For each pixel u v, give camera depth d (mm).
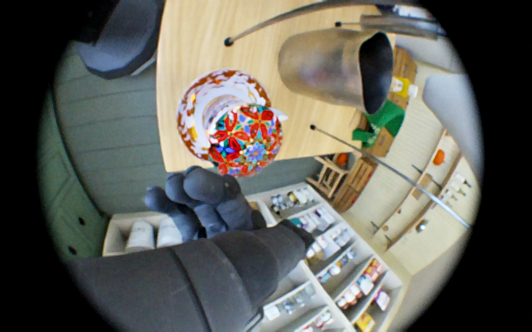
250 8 144
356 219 2090
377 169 1784
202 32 142
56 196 322
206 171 75
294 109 284
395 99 1115
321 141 384
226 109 133
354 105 149
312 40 142
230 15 142
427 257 863
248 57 191
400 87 318
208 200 75
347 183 1954
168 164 222
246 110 124
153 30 415
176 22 118
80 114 503
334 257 1440
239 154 132
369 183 1916
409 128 1272
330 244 1318
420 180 1034
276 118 145
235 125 122
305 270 993
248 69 202
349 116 390
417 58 831
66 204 407
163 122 185
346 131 423
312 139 360
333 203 2215
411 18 103
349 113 382
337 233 1402
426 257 877
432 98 66
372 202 1860
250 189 1723
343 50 113
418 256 1001
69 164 496
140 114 787
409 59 854
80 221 514
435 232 859
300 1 157
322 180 1984
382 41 107
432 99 67
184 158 232
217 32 151
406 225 1295
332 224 1716
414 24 106
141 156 933
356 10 194
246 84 204
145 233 1026
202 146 227
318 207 1806
